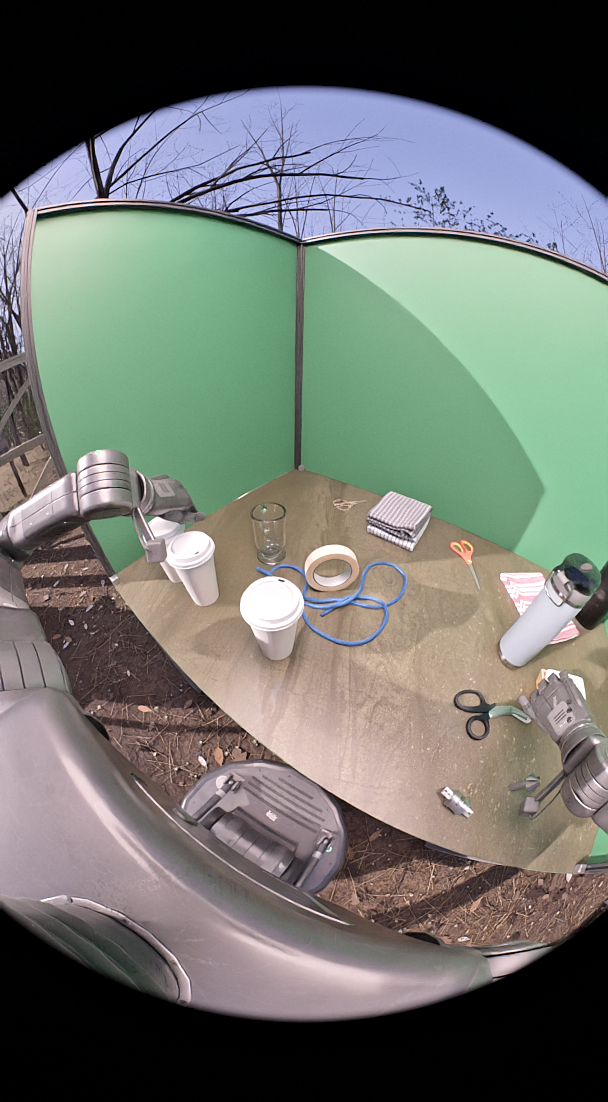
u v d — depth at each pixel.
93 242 0.160
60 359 0.275
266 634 0.372
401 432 0.732
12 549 0.251
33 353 0.216
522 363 0.412
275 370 0.729
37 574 1.525
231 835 0.422
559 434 0.441
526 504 0.595
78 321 0.258
